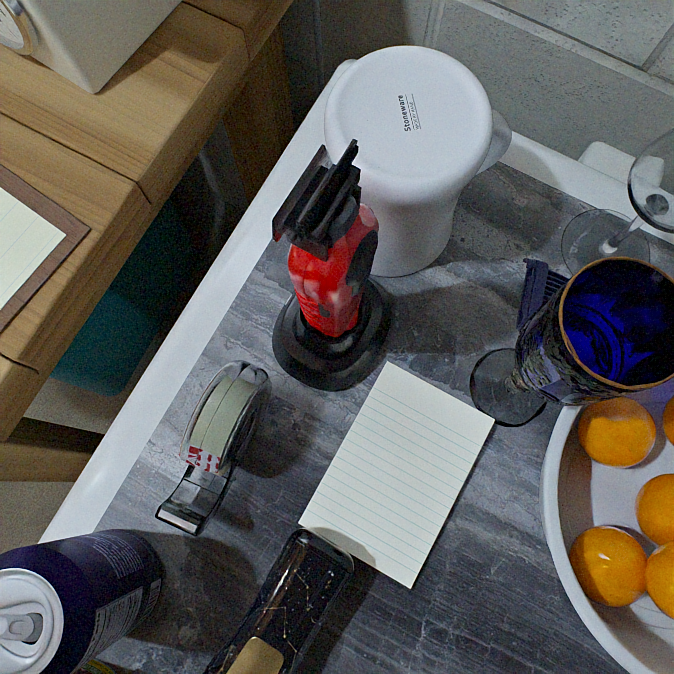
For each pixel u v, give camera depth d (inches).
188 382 14.88
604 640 11.06
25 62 17.25
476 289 15.55
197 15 17.70
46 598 9.23
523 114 24.65
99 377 43.50
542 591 13.73
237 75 18.63
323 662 13.32
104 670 12.97
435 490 14.00
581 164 16.67
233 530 14.01
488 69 23.36
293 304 14.39
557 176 16.45
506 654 13.39
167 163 17.32
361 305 13.58
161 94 17.00
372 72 11.74
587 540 12.79
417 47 11.82
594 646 13.44
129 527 14.01
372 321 14.30
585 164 17.31
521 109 24.44
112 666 13.26
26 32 14.68
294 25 26.78
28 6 13.96
